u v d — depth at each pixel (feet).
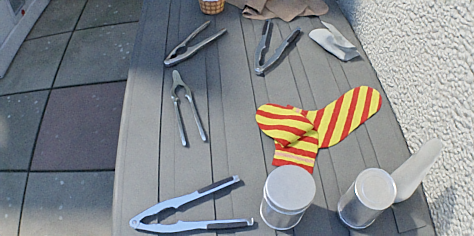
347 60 2.266
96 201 3.491
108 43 5.183
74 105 4.360
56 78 4.705
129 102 2.022
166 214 1.583
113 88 4.551
